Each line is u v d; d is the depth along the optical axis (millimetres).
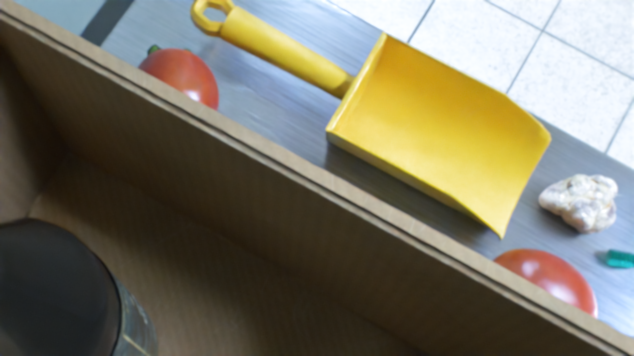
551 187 561
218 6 575
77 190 565
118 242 555
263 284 547
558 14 1604
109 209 562
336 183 362
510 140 570
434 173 573
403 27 1593
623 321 548
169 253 553
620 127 1536
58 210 561
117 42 606
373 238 380
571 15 1603
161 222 559
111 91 397
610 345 345
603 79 1564
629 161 1515
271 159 368
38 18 385
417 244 357
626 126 1536
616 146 1524
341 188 361
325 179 362
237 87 596
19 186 529
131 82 379
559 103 1548
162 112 382
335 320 541
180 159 439
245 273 549
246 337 537
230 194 448
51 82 442
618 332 344
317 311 542
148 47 605
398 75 580
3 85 450
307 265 499
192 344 535
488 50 1580
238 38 562
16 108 476
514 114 555
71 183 567
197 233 557
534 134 560
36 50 403
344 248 421
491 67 1569
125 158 507
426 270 379
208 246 555
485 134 575
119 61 378
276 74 599
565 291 491
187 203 526
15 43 412
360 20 613
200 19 566
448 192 523
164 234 557
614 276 557
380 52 567
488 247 562
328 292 535
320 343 536
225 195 456
